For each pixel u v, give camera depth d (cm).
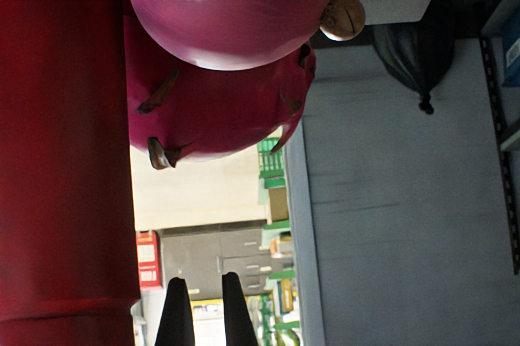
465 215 268.6
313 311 260.7
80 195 25.5
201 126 34.1
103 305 25.4
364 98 276.2
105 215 25.9
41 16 26.3
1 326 25.4
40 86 25.8
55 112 25.7
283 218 482.0
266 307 554.2
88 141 26.0
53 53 26.1
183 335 14.8
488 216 268.5
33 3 26.3
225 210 686.1
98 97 26.7
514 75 252.9
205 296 739.2
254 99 34.5
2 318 25.4
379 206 269.0
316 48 278.7
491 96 268.3
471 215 268.6
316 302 261.2
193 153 35.3
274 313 556.1
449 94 276.8
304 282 262.8
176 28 26.0
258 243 749.2
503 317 261.8
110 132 26.8
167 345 14.6
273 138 444.6
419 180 270.8
